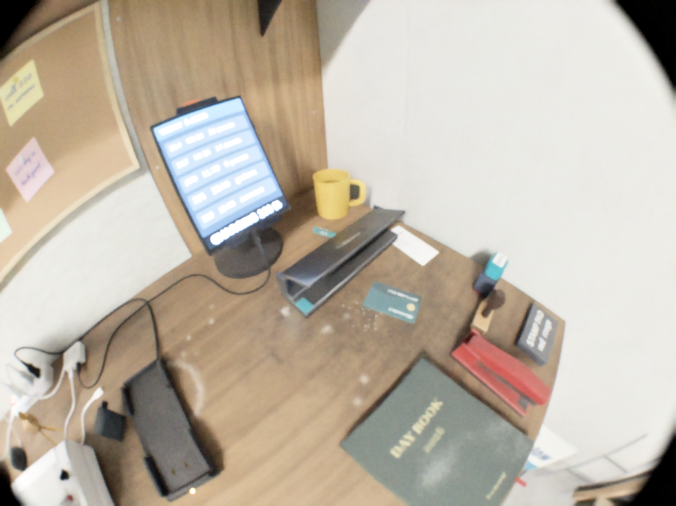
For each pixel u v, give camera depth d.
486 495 0.124
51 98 0.109
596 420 0.234
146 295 0.388
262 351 0.306
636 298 0.145
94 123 0.194
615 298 0.189
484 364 0.234
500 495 0.117
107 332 0.319
